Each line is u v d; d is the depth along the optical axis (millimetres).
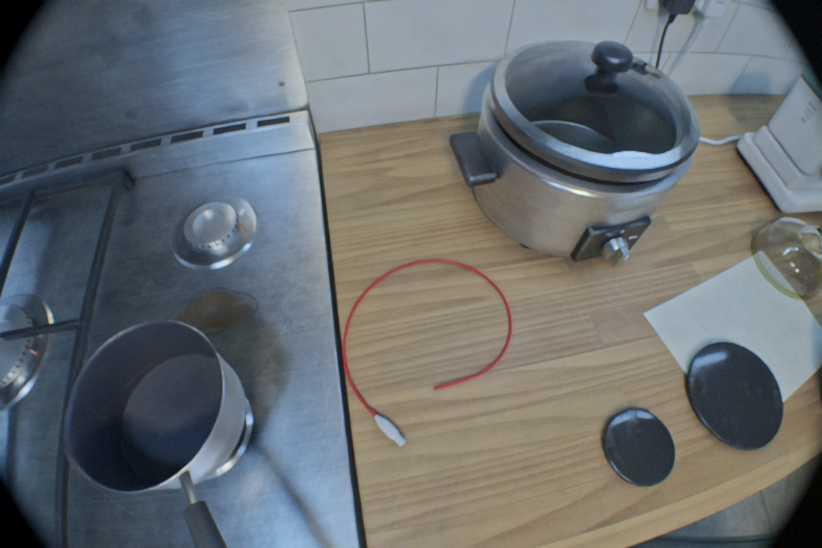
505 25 518
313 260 500
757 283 471
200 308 466
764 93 694
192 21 439
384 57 529
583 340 437
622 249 422
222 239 498
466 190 552
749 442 362
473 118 631
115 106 504
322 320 458
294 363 431
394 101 593
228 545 340
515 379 416
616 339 437
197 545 243
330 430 395
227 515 353
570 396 405
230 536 344
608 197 377
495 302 462
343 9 463
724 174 572
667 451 363
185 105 532
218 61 490
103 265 499
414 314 455
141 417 357
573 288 471
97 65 450
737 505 1088
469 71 572
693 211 532
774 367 413
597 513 348
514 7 497
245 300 472
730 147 605
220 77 509
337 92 561
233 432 333
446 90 593
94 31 413
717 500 346
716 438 377
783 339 430
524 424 392
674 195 547
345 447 387
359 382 415
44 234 529
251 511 356
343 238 511
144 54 457
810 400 389
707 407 383
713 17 538
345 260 494
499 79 418
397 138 608
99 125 521
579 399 404
